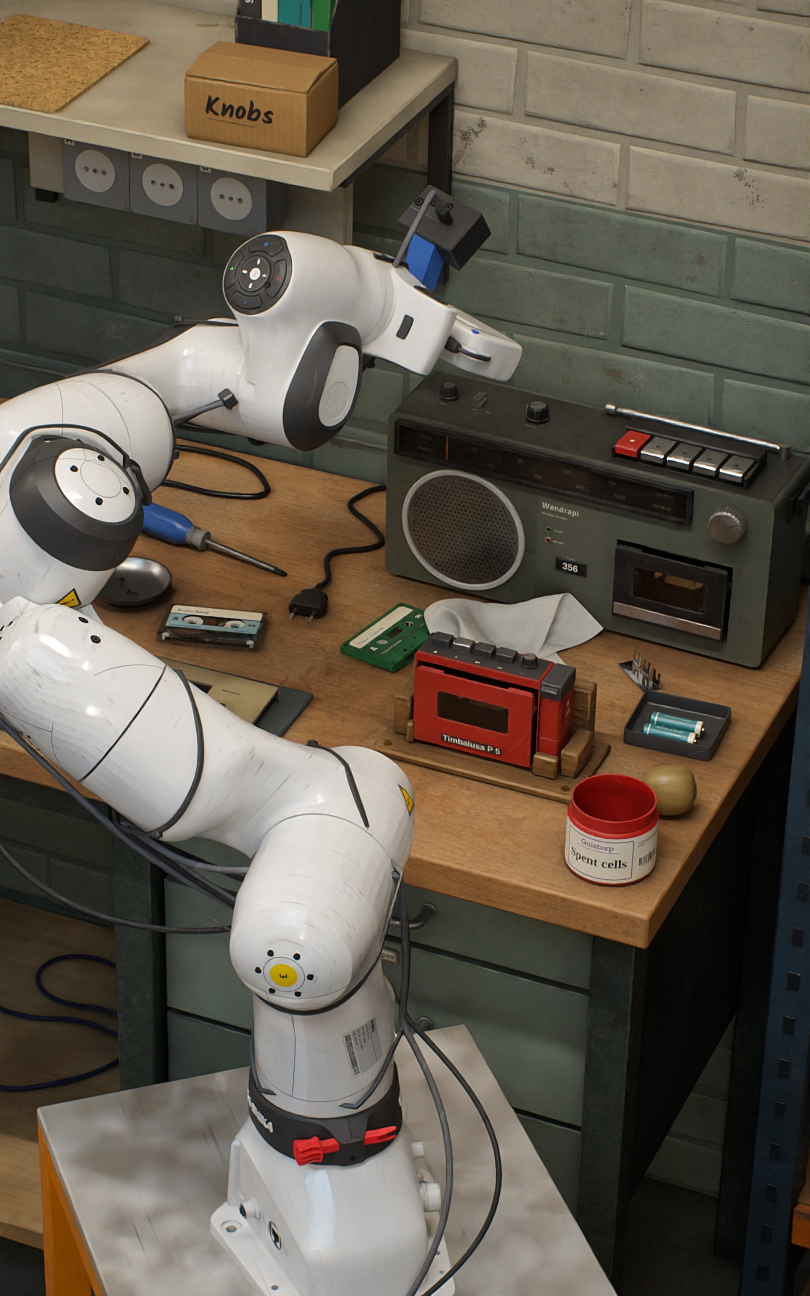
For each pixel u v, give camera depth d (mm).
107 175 3203
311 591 3322
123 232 3532
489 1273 2669
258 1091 2634
